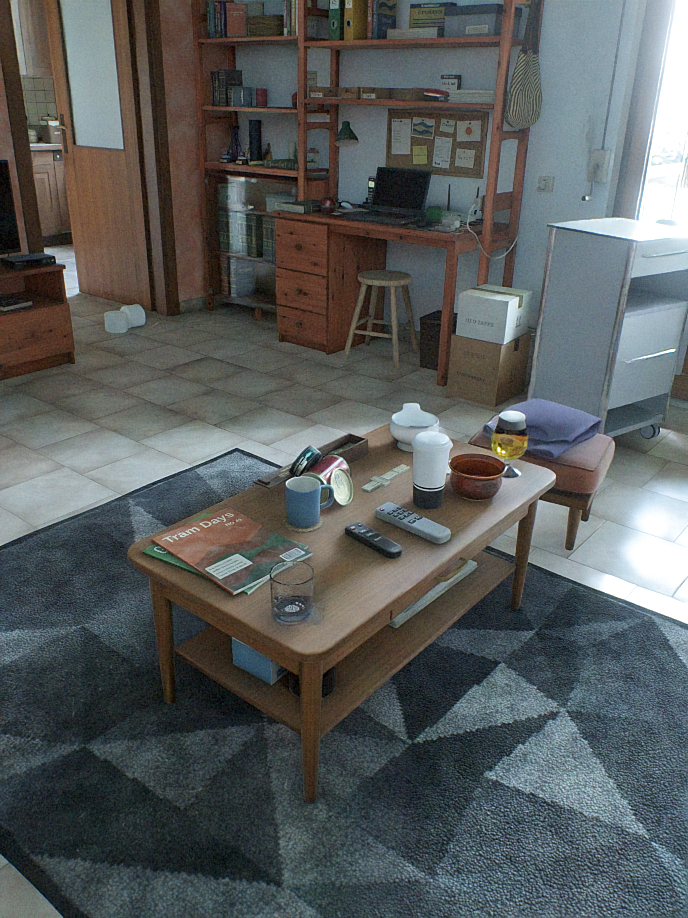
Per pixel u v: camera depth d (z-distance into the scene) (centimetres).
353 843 149.7
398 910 137.5
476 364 365.5
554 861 147.0
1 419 339.9
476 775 165.5
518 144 378.1
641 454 321.6
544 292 315.3
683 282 309.4
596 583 234.1
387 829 152.7
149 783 161.6
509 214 397.5
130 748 170.1
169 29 445.2
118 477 291.3
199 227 503.0
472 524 178.3
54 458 305.1
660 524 268.1
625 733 177.6
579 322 305.0
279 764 167.0
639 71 346.5
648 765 169.1
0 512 264.9
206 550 163.2
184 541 166.3
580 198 372.2
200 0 455.5
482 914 137.2
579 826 154.3
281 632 140.7
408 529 174.3
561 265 306.0
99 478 290.2
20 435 324.7
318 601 149.7
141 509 268.2
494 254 409.9
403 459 209.7
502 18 337.4
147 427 335.5
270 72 464.3
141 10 431.3
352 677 170.9
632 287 329.0
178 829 151.7
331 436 331.2
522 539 209.9
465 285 426.8
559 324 313.4
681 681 194.1
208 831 151.4
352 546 168.3
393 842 150.1
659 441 334.8
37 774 163.0
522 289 406.2
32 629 206.9
